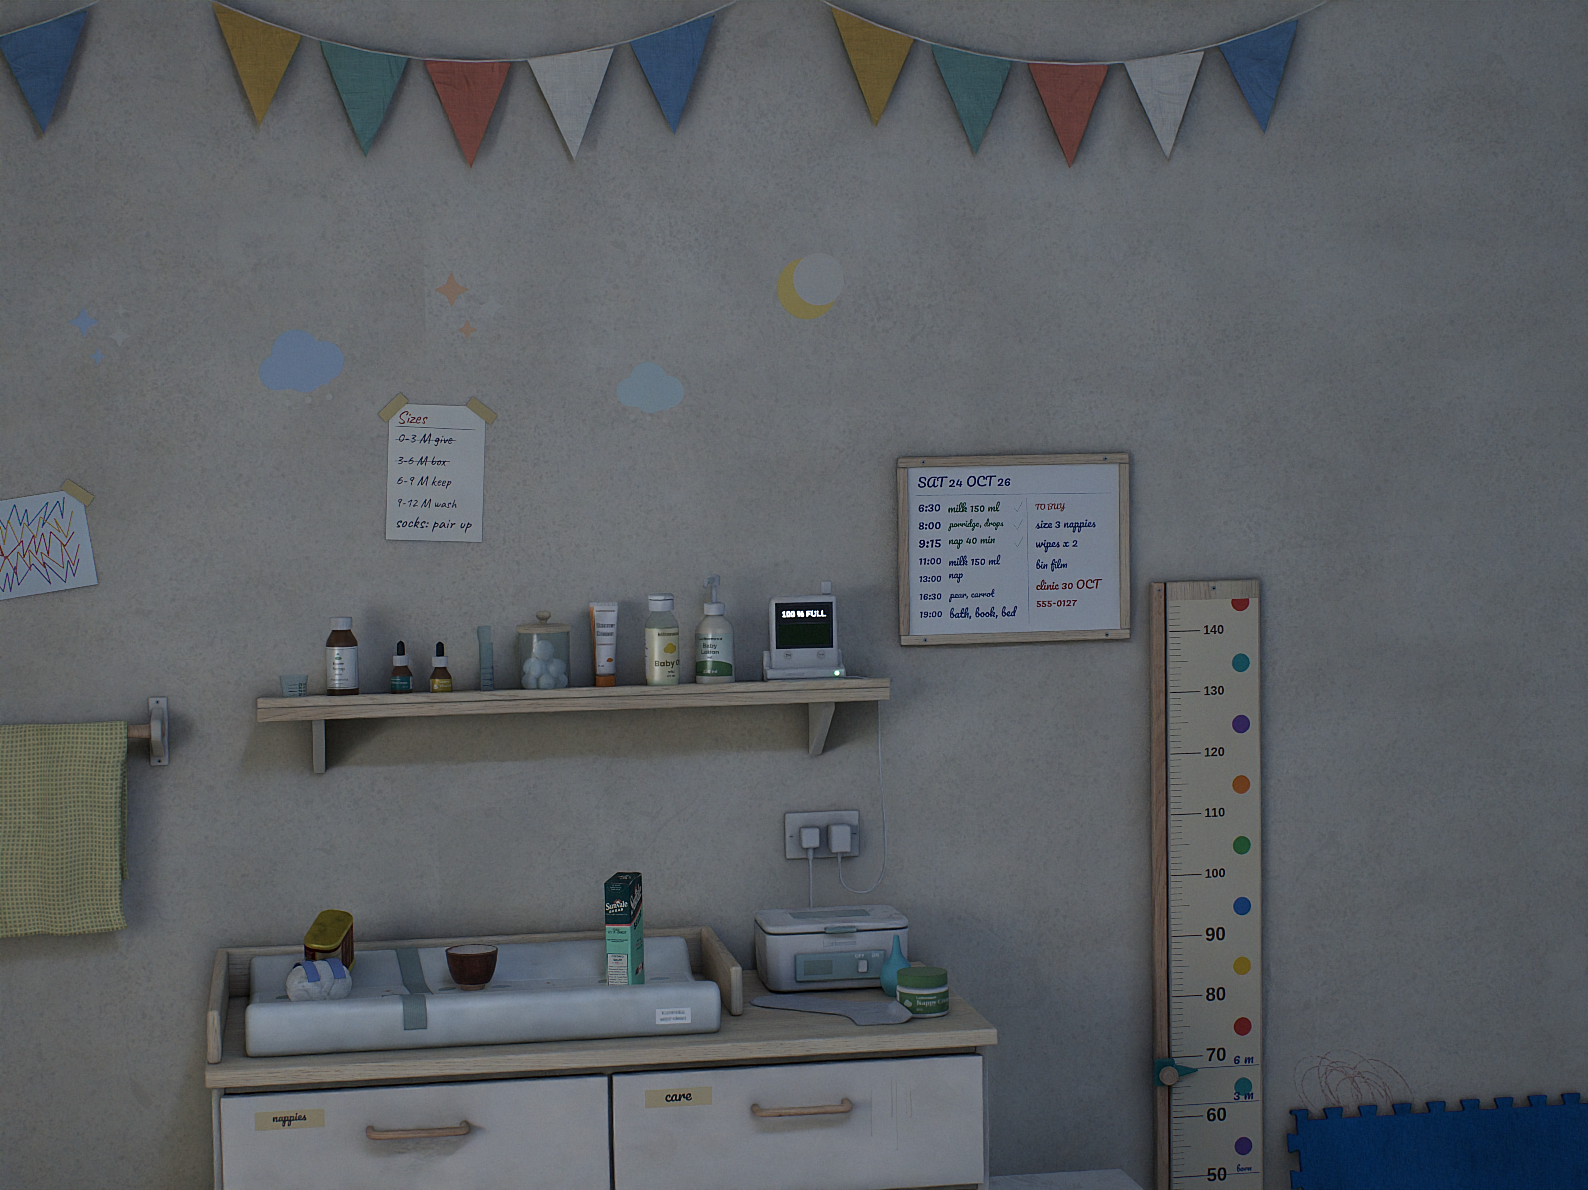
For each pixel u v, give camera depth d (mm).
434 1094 3934
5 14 4239
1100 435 4565
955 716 4553
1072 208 4534
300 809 4386
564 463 4422
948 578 4527
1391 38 4606
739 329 4455
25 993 4333
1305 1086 4693
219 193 4308
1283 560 4630
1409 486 4658
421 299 4369
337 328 4350
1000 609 4545
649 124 4411
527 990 4032
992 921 4584
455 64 4333
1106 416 4564
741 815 4504
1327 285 4613
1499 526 4689
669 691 4300
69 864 4251
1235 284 4587
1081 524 4559
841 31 4428
